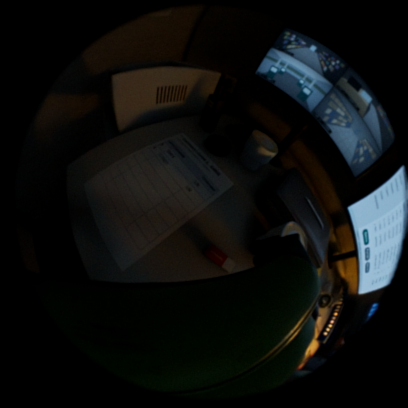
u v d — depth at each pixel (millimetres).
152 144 268
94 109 367
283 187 227
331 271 303
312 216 228
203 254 207
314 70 84
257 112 410
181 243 204
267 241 72
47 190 347
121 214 187
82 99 236
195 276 188
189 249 204
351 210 184
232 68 331
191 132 326
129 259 164
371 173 130
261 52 190
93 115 395
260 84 313
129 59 232
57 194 480
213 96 253
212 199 257
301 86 150
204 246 214
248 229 255
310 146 318
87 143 511
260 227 267
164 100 278
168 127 310
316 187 368
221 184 279
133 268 160
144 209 206
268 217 270
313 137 291
